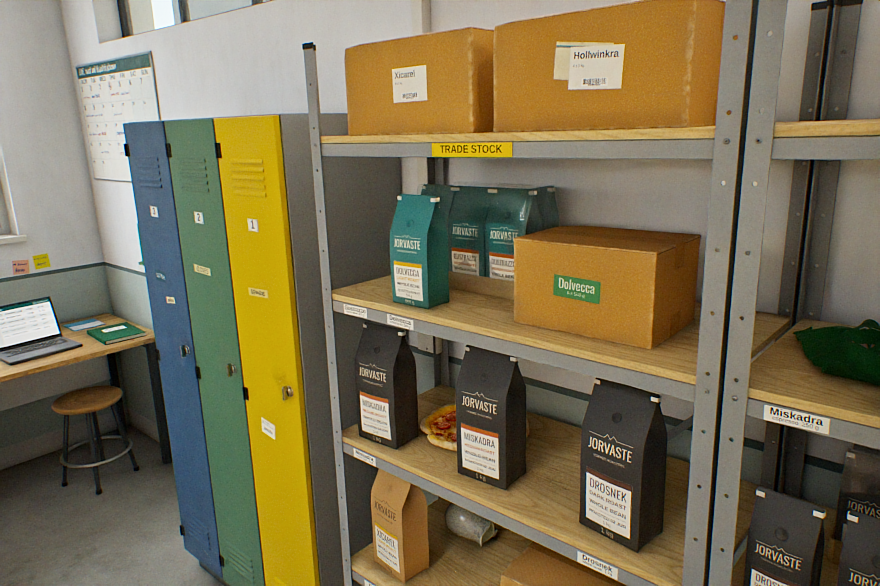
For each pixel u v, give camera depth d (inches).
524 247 51.29
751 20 35.07
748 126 36.07
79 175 143.59
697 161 56.26
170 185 83.04
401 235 58.25
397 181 79.70
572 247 48.48
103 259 149.84
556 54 45.53
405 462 63.04
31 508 125.63
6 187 135.33
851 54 46.83
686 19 39.64
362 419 67.47
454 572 70.94
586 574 58.41
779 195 52.55
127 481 133.92
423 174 75.85
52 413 146.57
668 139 39.47
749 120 35.97
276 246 69.96
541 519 53.35
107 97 130.18
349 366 78.16
